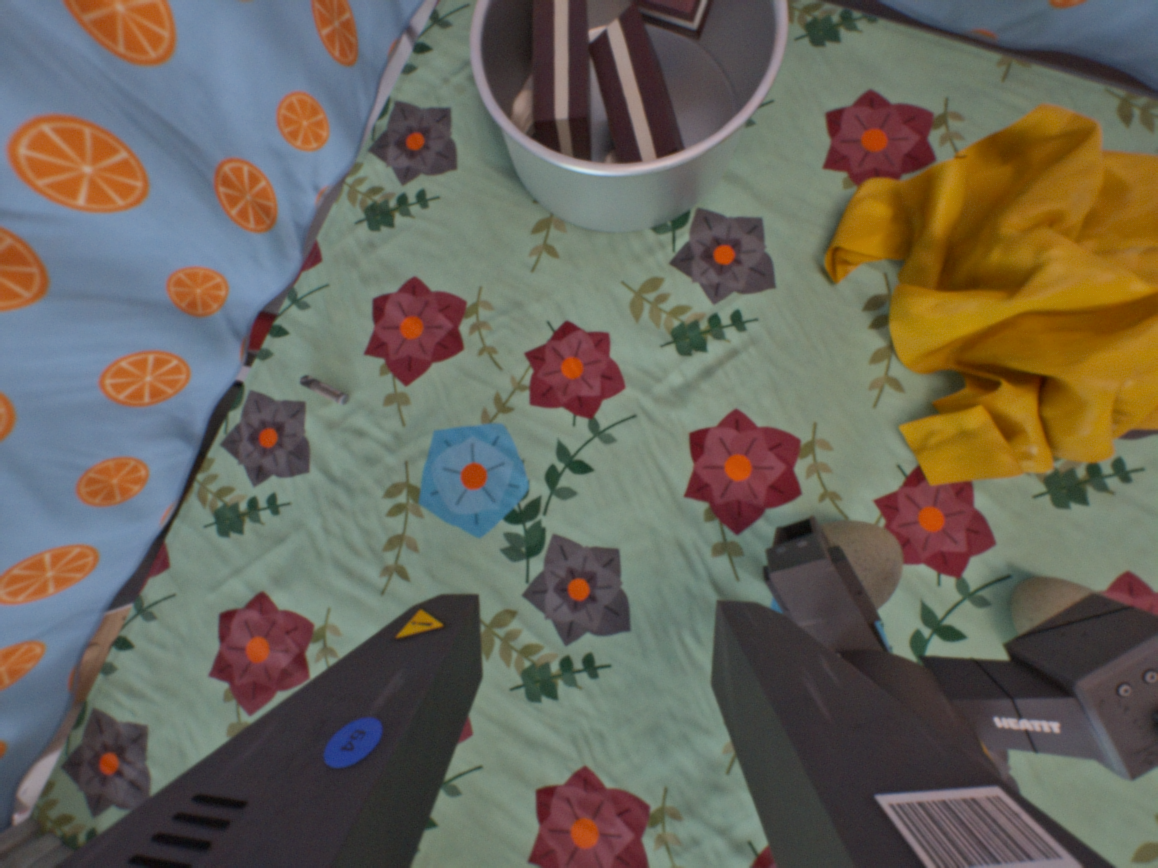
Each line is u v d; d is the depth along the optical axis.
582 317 0.304
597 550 0.286
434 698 0.068
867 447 0.279
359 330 0.318
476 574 0.291
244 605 0.303
